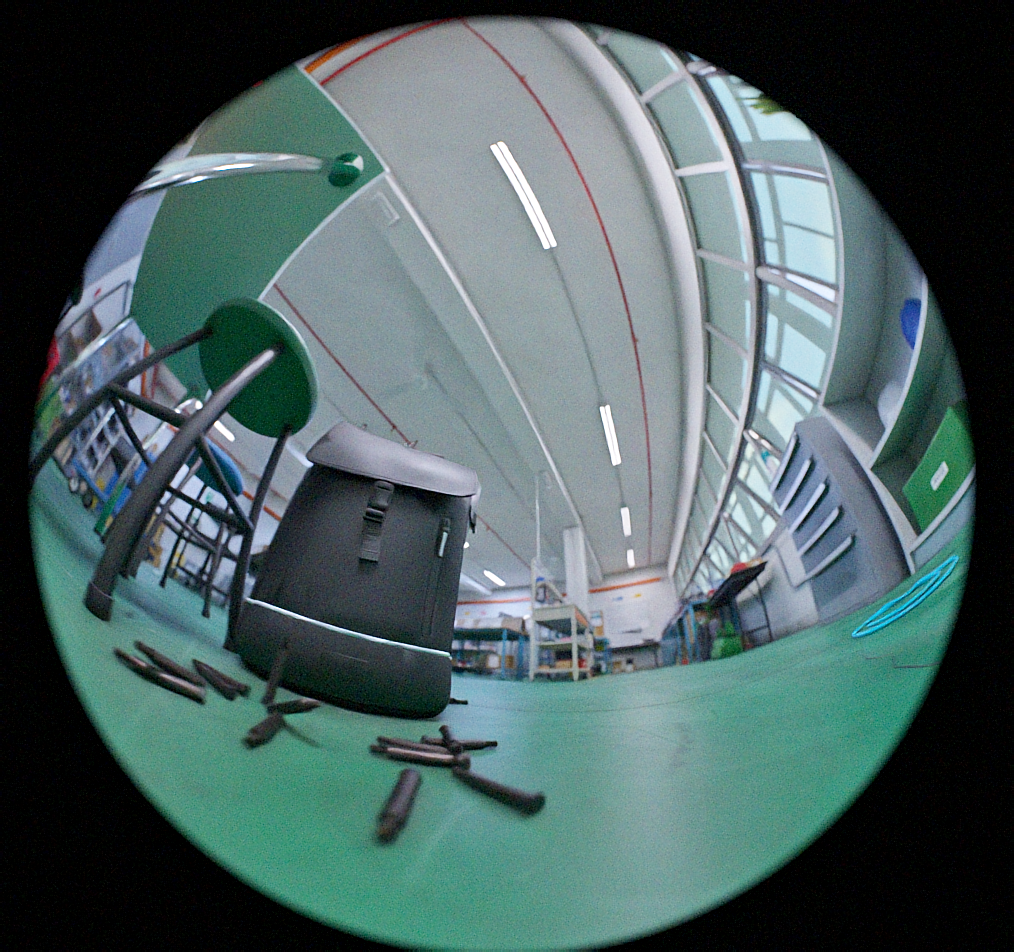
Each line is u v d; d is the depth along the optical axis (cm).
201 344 26.0
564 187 150.3
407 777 7.4
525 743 18.0
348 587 27.7
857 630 14.7
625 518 557.1
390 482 37.0
